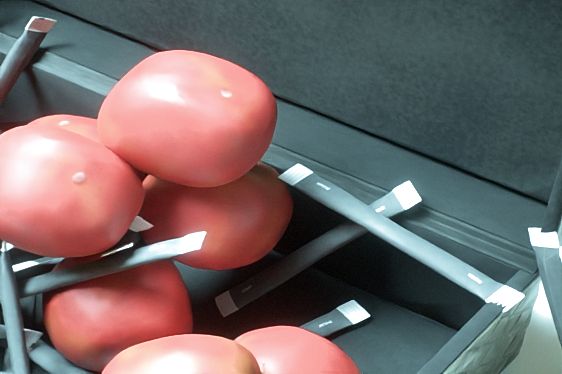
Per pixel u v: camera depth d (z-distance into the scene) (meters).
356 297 0.655
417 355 0.631
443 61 0.569
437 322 0.648
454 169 0.618
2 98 0.678
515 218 0.598
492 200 0.605
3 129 0.732
